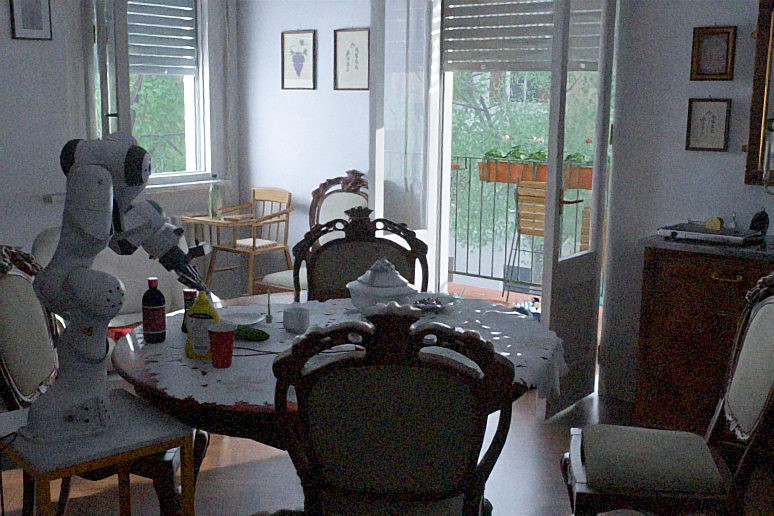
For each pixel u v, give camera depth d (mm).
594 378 4673
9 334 2707
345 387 2014
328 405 2039
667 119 4289
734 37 4036
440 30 5184
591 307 4562
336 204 5435
